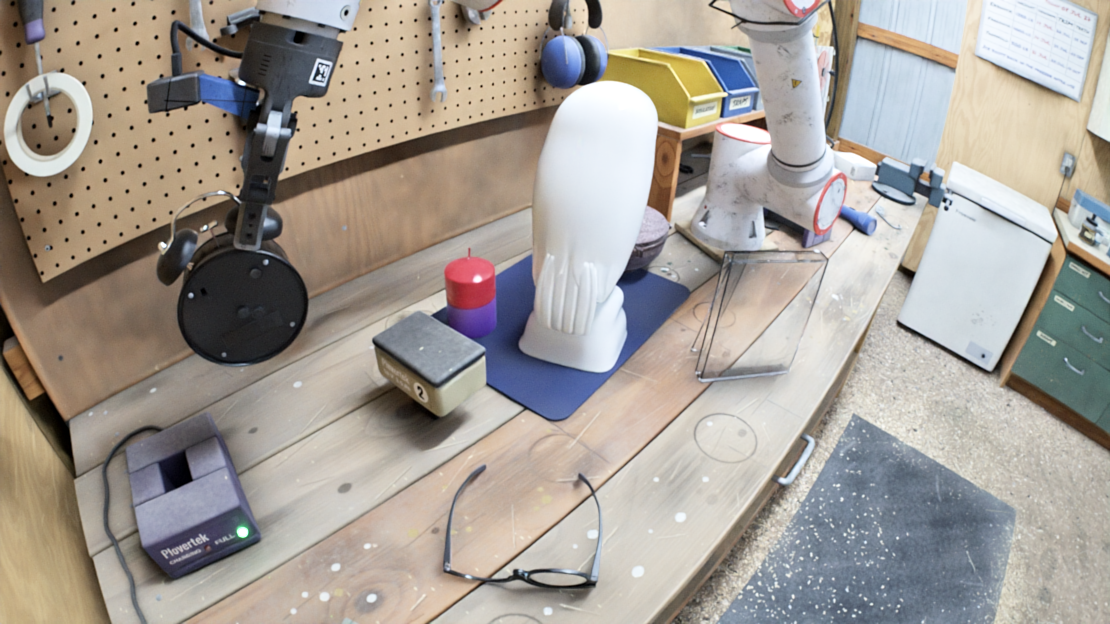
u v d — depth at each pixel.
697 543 0.493
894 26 2.254
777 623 1.191
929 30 2.106
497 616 0.428
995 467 1.548
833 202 0.800
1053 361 1.649
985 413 1.803
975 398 1.888
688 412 0.647
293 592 0.425
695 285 0.888
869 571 1.285
